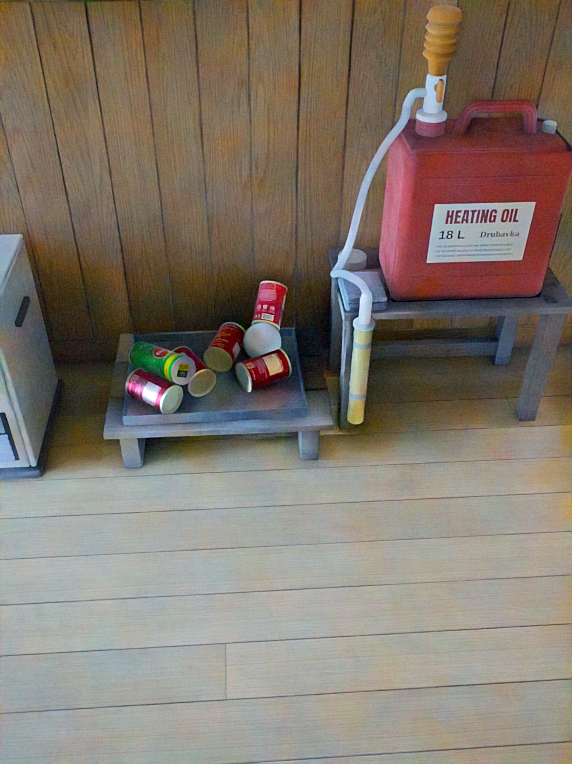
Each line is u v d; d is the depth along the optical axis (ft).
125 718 4.257
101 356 6.723
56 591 4.906
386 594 4.902
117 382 5.919
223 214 5.923
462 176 4.843
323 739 4.172
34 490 5.584
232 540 5.235
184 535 5.267
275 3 4.969
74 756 4.093
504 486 5.639
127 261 6.136
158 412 5.628
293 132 5.536
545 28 5.183
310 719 4.259
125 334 6.415
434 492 5.589
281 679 4.443
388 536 5.270
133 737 4.175
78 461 5.818
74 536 5.255
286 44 5.138
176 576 5.001
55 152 5.515
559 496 5.566
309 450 5.762
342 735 4.190
